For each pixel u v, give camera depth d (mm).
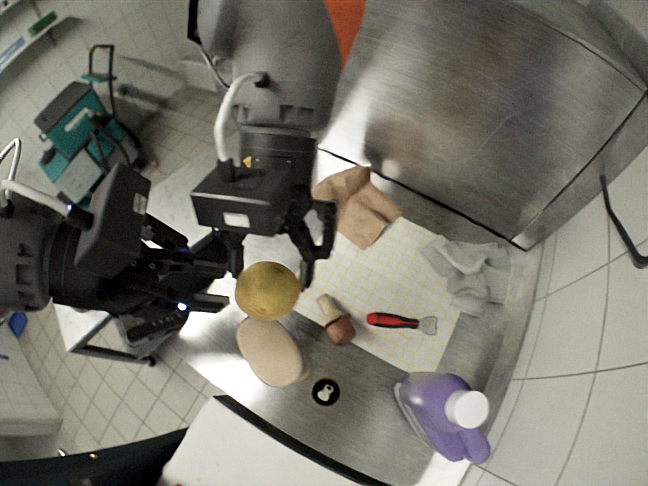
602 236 392
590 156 400
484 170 611
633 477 109
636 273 267
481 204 704
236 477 503
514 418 410
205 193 194
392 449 528
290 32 192
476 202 710
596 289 360
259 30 190
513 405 439
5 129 1058
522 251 729
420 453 519
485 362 604
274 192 197
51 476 235
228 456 526
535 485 246
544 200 561
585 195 470
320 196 741
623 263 307
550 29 280
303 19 187
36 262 141
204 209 202
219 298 263
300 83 217
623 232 303
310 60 210
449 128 575
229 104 176
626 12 318
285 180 213
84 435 1127
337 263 721
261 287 265
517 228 688
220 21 178
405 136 668
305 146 257
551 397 345
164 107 2348
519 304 630
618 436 169
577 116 363
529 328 541
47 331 1406
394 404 574
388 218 768
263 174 215
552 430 294
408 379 533
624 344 241
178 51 2191
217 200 194
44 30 873
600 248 388
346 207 789
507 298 672
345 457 523
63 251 161
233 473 507
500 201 654
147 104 2236
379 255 728
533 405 380
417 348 626
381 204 791
